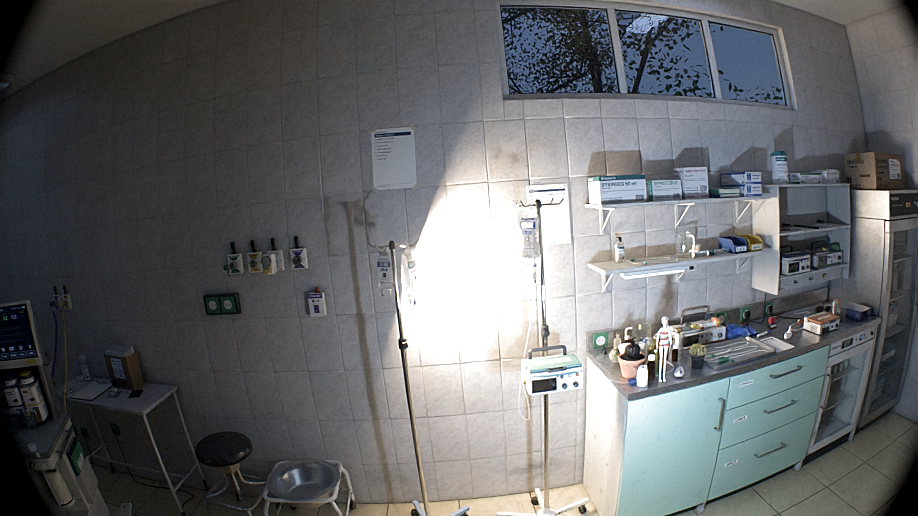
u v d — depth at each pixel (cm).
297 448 225.5
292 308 218.0
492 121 215.4
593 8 218.9
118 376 201.0
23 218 199.0
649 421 172.1
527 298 224.6
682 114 220.5
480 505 227.2
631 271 200.8
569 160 219.3
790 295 234.0
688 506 179.8
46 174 198.4
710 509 184.4
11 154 192.8
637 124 219.8
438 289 221.5
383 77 210.1
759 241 211.4
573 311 226.7
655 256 226.1
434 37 209.6
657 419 172.3
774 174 209.5
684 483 177.7
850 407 194.0
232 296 211.9
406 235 218.1
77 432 216.2
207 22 199.6
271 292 216.6
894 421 184.8
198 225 210.7
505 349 226.4
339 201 214.6
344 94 209.7
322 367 221.8
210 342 216.9
